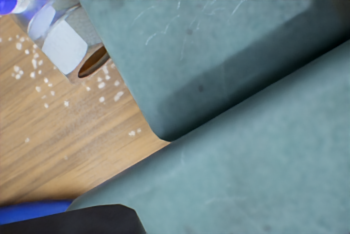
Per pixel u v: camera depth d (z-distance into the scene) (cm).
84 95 34.4
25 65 35.5
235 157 15.5
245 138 15.3
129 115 33.6
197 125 19.5
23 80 35.6
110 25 19.8
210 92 18.9
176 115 19.4
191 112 19.3
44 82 35.2
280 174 15.1
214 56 18.7
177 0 18.9
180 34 19.0
